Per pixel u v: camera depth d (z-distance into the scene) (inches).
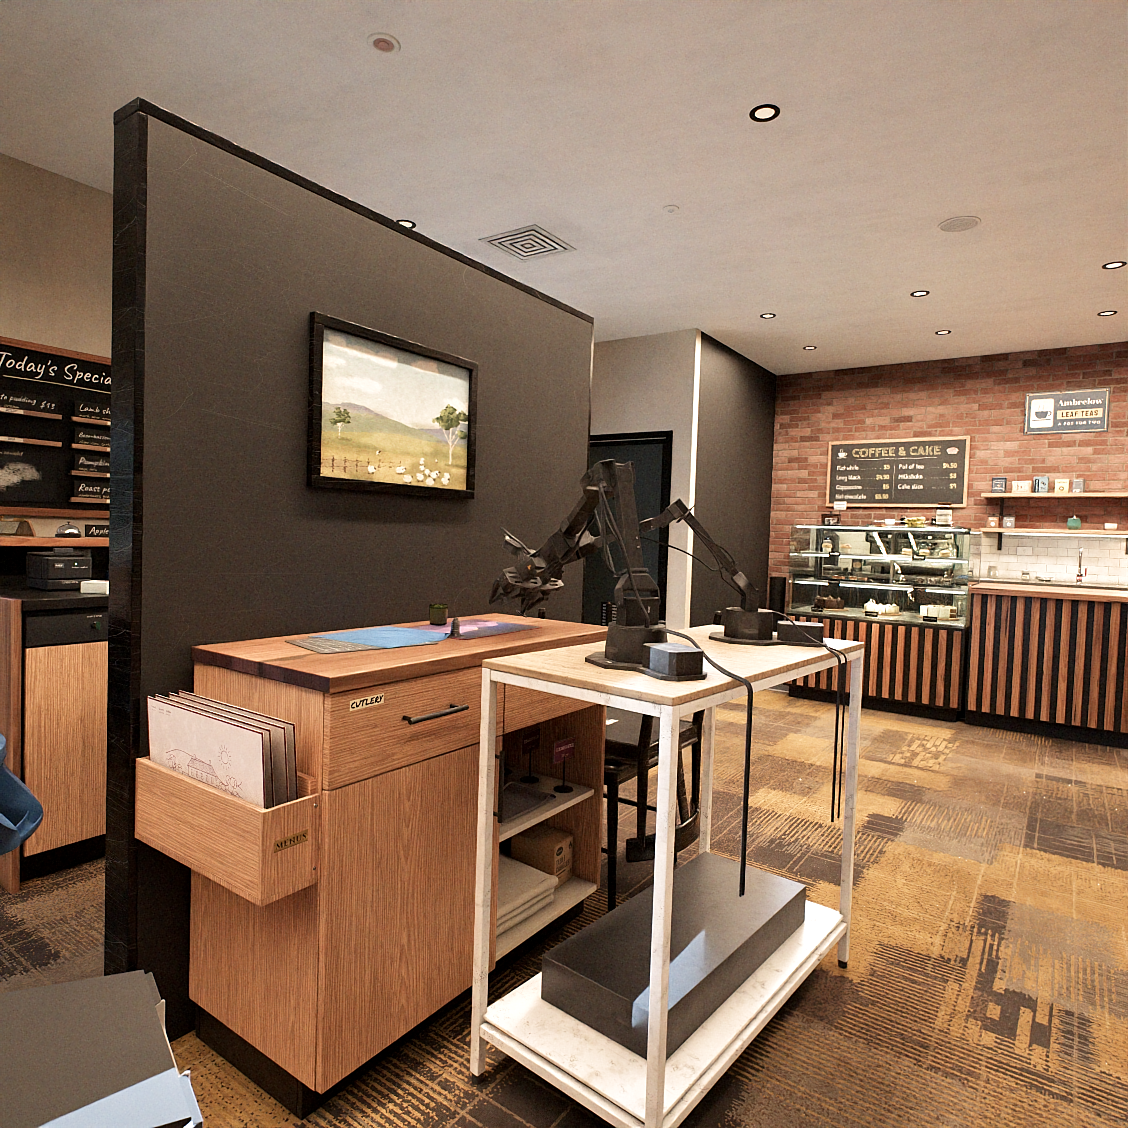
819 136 129.10
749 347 272.56
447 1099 59.59
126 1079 26.30
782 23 101.21
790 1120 58.63
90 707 95.62
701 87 116.20
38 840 91.48
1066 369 257.89
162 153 60.78
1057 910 94.25
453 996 66.71
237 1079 60.97
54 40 110.07
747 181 146.21
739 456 286.79
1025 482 258.73
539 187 151.74
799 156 136.04
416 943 62.48
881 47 105.41
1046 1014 73.09
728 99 119.13
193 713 56.45
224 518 66.75
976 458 274.10
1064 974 80.08
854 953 82.79
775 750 161.74
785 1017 71.27
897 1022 71.09
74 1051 27.30
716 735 172.41
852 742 78.88
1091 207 152.32
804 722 187.62
